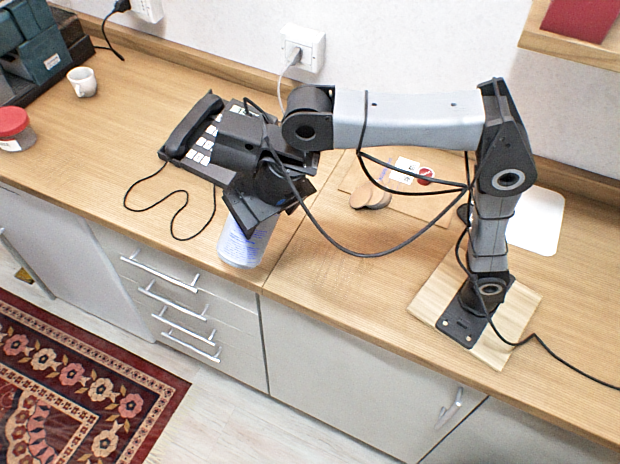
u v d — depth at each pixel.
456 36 0.959
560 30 0.598
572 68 0.910
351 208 1.032
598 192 1.048
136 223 0.992
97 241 1.221
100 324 1.819
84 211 1.010
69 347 1.755
